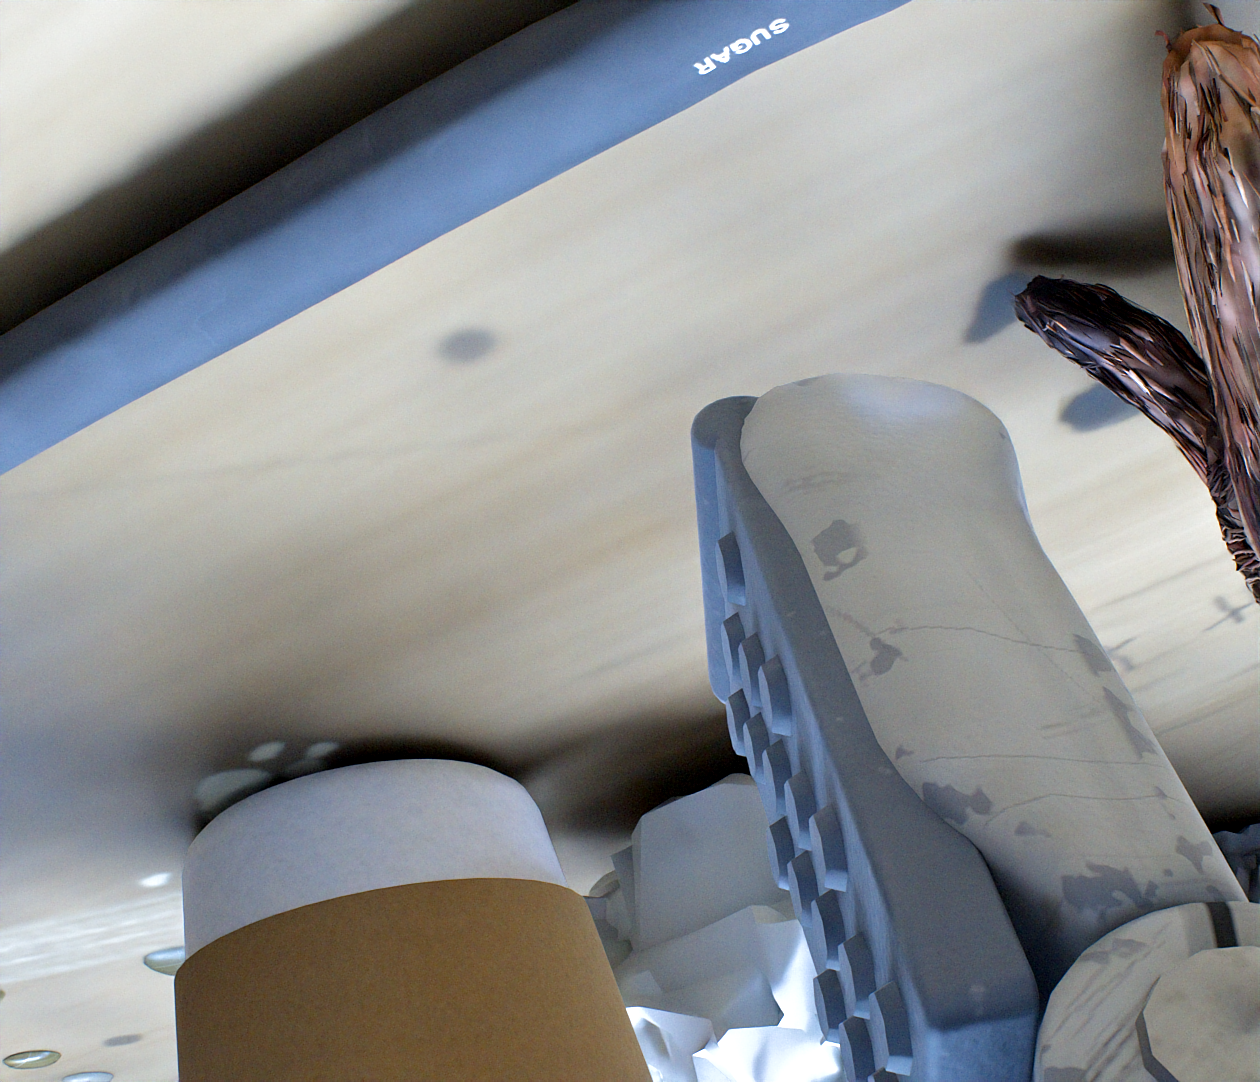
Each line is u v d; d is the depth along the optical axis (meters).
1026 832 0.058
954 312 0.155
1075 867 0.056
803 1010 0.219
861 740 0.063
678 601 0.194
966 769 0.060
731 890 0.229
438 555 0.172
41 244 0.119
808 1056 0.222
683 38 0.105
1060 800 0.059
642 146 0.126
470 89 0.108
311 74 0.112
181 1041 0.201
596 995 0.202
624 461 0.165
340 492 0.157
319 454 0.151
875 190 0.137
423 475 0.158
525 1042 0.190
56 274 0.122
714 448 0.080
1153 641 0.242
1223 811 0.340
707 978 0.223
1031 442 0.181
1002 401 0.172
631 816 0.253
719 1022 0.218
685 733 0.229
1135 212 0.148
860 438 0.076
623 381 0.153
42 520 0.149
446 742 0.213
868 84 0.125
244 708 0.192
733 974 0.221
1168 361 0.151
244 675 0.185
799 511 0.073
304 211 0.112
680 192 0.132
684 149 0.127
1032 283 0.149
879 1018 0.057
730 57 0.108
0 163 0.111
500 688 0.203
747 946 0.219
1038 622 0.068
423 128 0.109
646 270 0.139
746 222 0.137
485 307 0.139
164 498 0.151
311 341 0.137
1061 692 0.064
